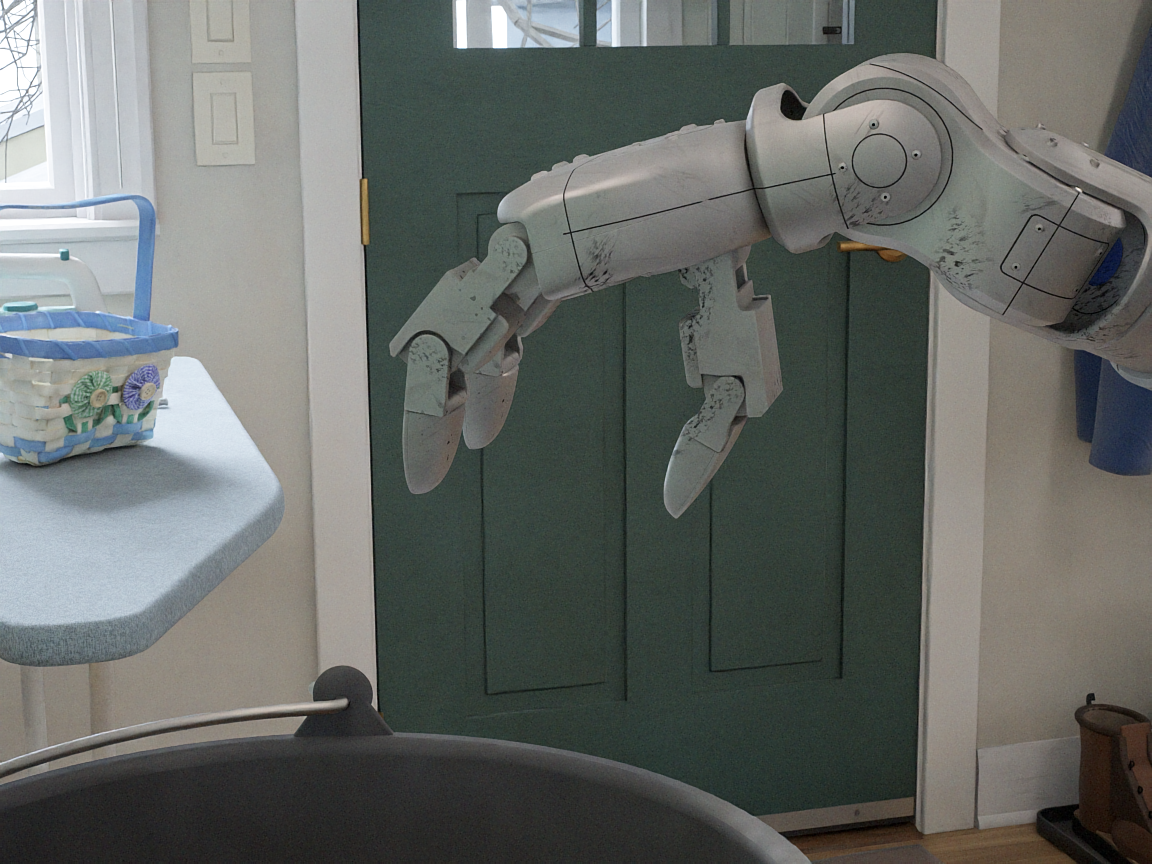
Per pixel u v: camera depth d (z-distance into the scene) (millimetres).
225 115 2642
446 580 2859
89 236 2585
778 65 2856
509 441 2850
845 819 3116
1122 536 3166
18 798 622
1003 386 3056
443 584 2859
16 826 621
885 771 3124
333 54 2658
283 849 666
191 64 2625
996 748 3167
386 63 2697
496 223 2785
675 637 2978
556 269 626
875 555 3048
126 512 1594
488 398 712
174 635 2761
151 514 1586
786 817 3085
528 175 2782
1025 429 3081
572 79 2774
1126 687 3222
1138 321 621
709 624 3000
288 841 666
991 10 2915
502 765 653
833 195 609
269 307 2714
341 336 2732
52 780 631
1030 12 2952
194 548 1479
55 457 1757
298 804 664
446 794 661
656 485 2924
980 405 3031
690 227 621
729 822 594
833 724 3082
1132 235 631
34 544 1495
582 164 641
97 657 1297
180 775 652
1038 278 601
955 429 3027
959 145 602
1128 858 2960
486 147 2758
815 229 617
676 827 614
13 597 1352
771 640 3028
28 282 2603
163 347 1810
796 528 3005
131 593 1360
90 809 638
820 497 3006
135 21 2574
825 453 2995
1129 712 3087
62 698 2734
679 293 2878
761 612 3014
